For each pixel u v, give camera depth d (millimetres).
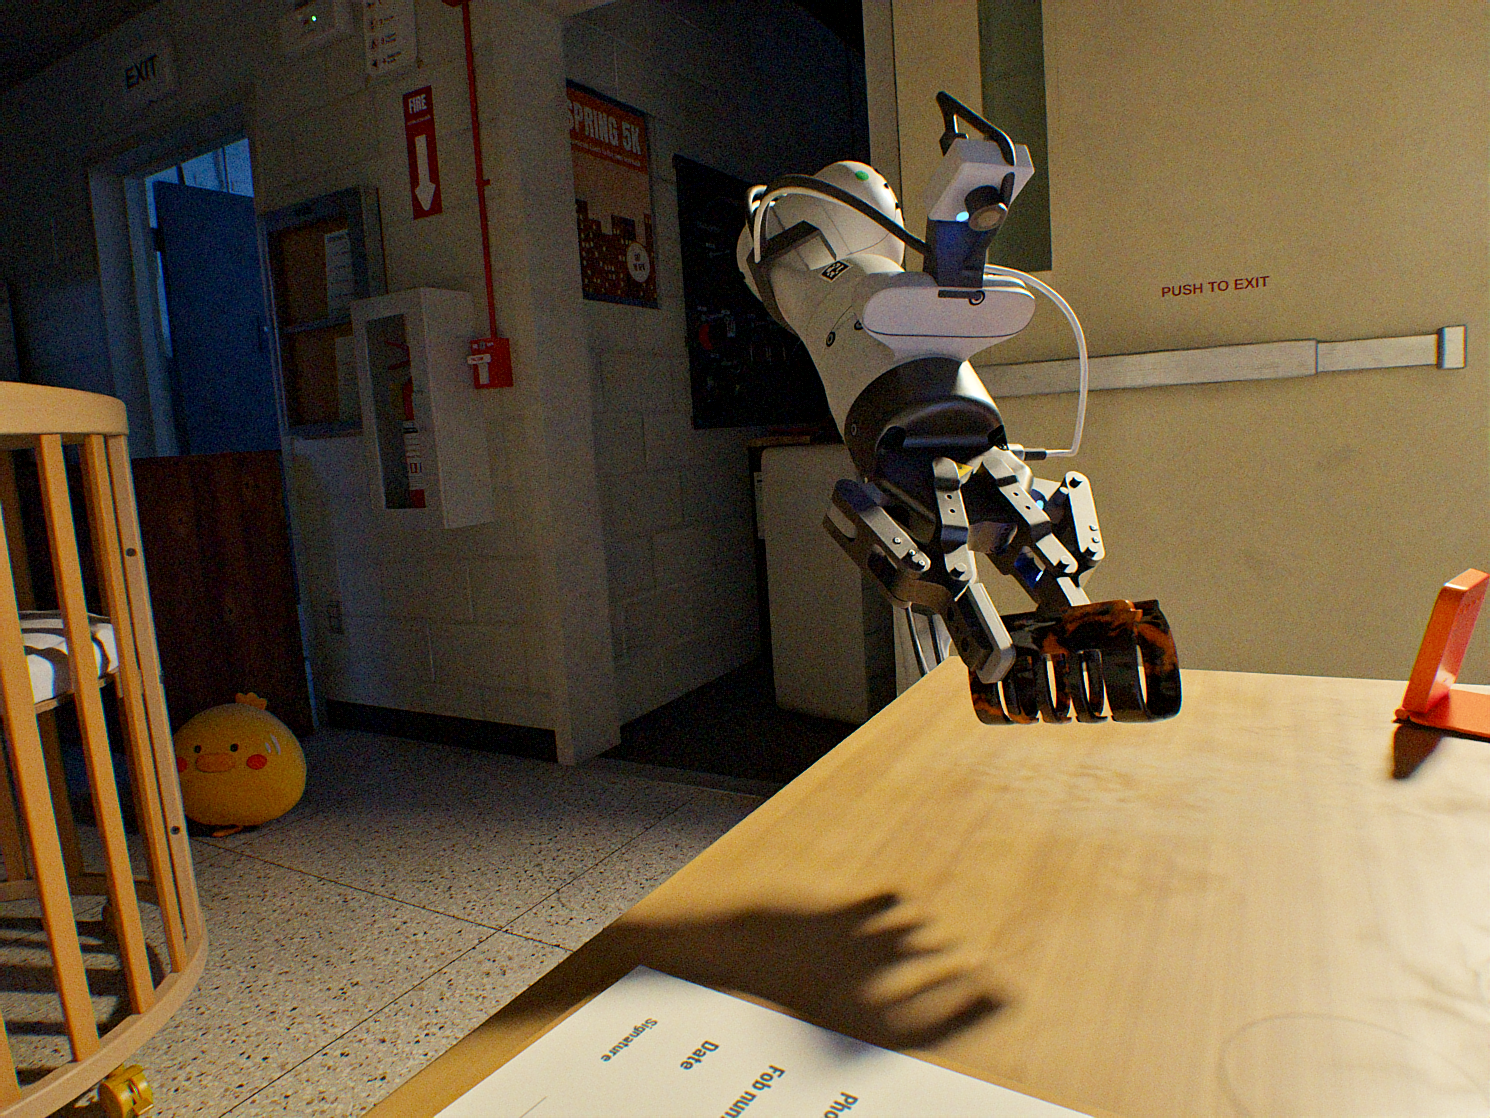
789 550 2938
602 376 2984
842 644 2848
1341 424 1599
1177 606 1773
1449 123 1459
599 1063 270
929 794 466
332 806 2521
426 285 2756
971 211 404
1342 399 1593
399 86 2691
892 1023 288
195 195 3896
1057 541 420
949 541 406
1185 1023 276
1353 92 1516
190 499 2817
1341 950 306
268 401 4212
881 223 432
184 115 3188
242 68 3023
